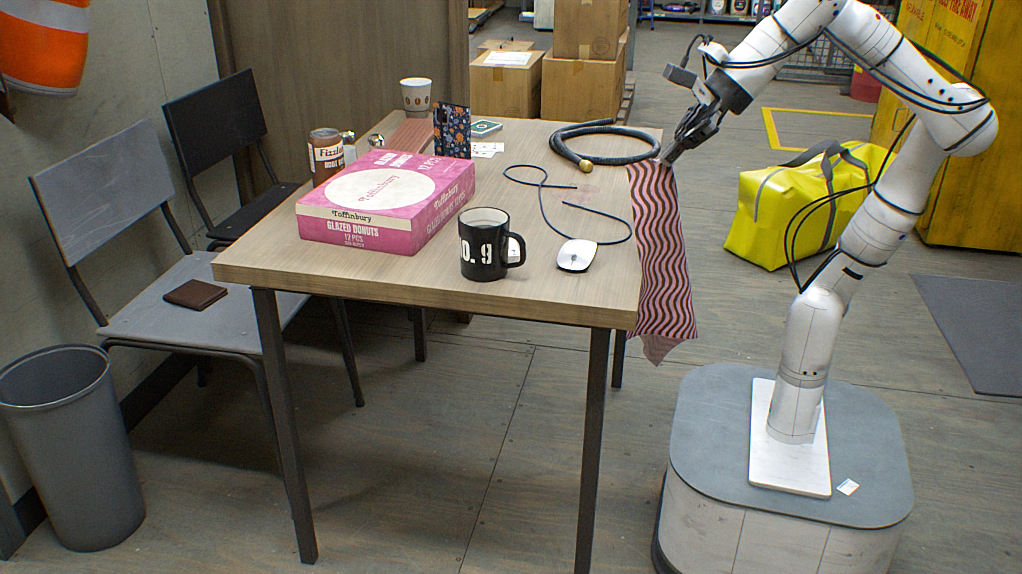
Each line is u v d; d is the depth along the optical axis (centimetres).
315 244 133.2
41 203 150.0
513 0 784.1
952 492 186.2
